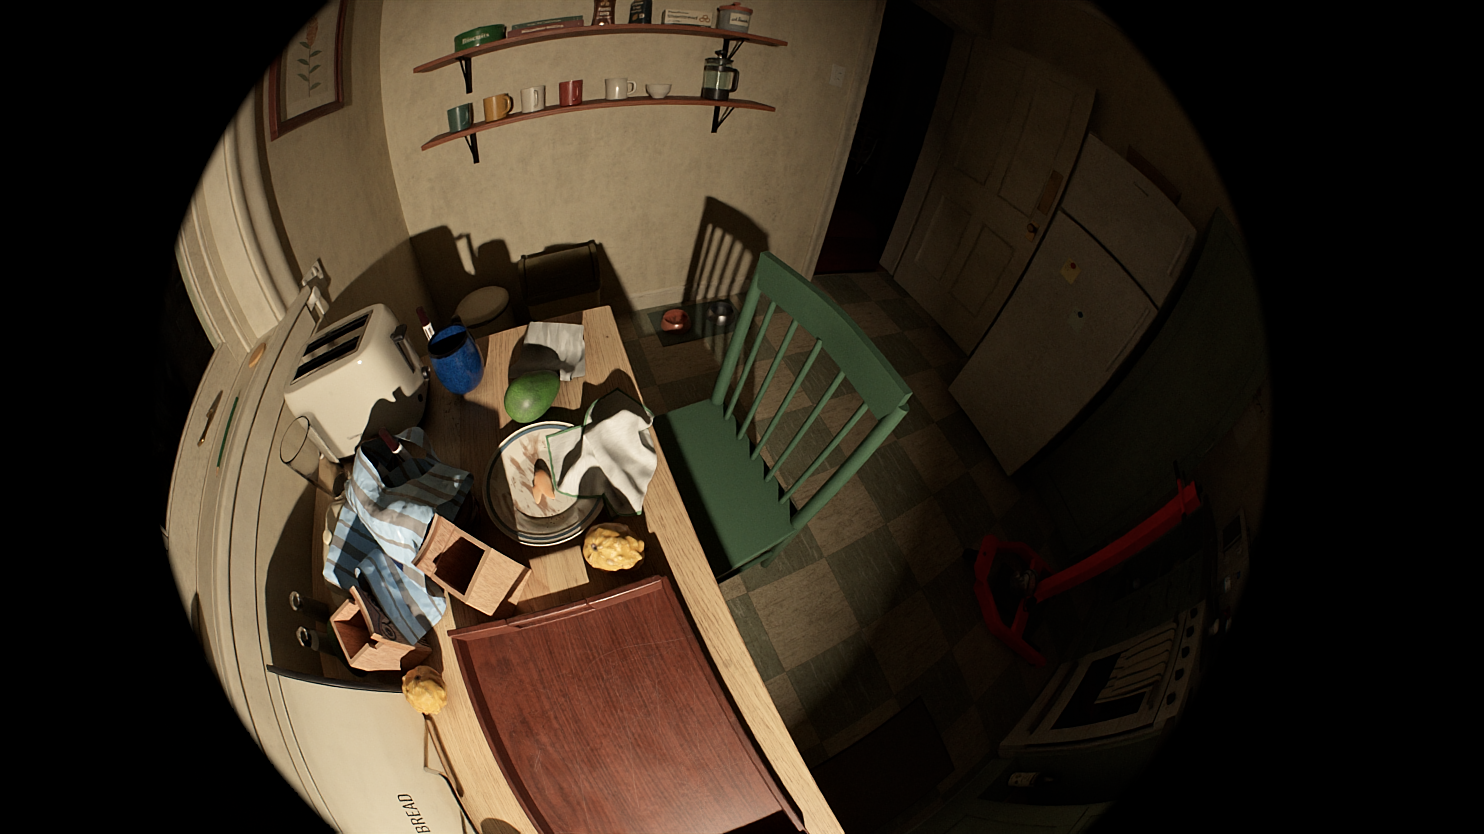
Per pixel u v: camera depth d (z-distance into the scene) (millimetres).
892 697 880
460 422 521
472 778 207
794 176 1537
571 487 468
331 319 515
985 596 1035
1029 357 1197
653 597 406
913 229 2126
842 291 2198
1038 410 1201
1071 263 851
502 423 531
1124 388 830
